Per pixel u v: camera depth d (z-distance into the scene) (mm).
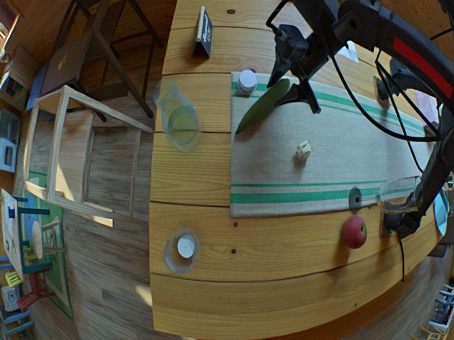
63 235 1012
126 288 999
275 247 360
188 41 425
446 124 90
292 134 394
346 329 581
